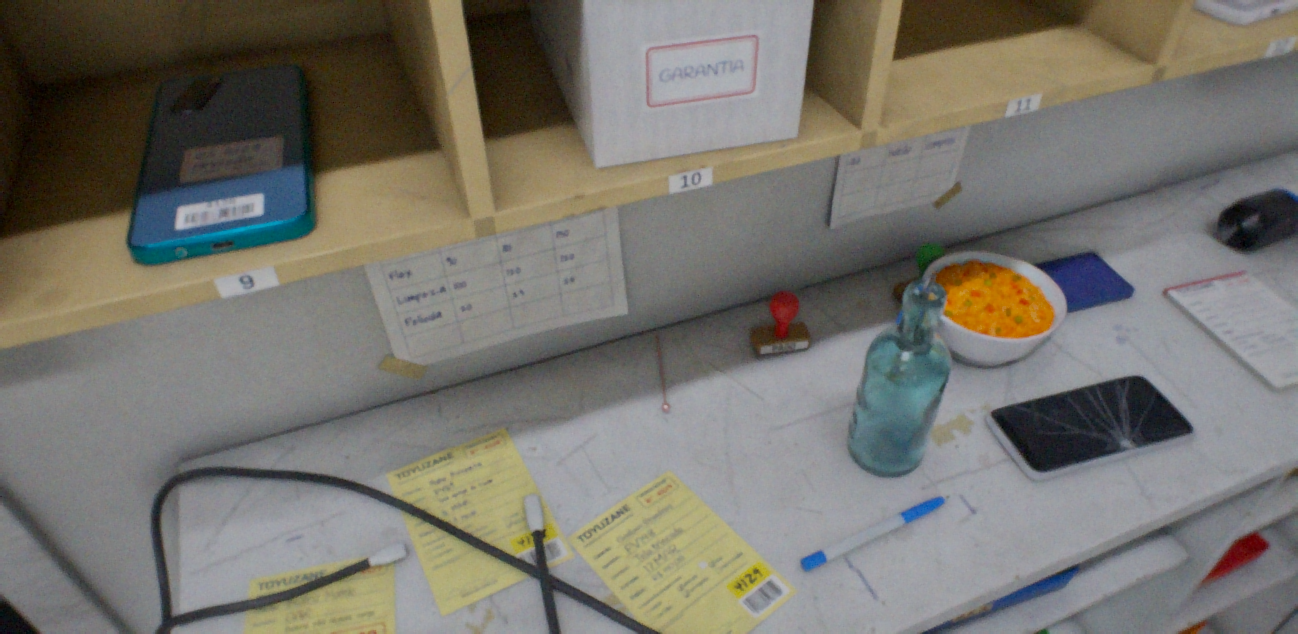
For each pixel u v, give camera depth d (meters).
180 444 0.703
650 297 0.809
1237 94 0.975
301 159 0.415
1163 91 0.918
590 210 0.420
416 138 0.449
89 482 0.691
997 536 0.663
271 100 0.459
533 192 0.412
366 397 0.750
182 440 0.701
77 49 0.488
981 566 0.643
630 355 0.809
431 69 0.381
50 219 0.393
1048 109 0.863
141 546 0.756
